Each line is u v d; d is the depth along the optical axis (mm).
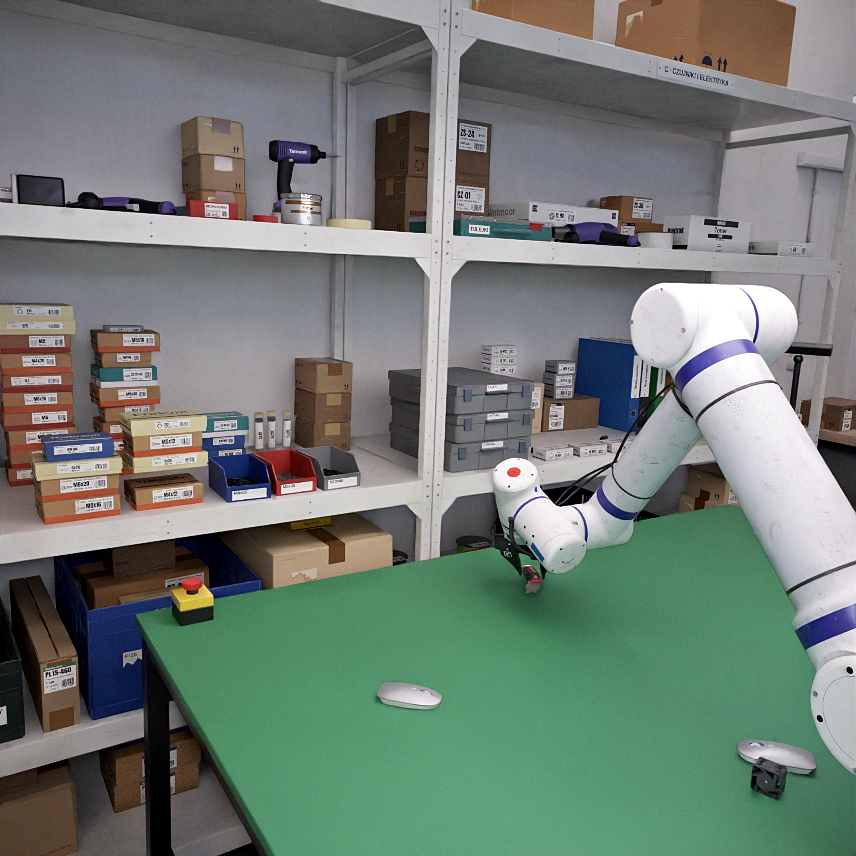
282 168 2112
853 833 1106
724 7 2576
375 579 1917
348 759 1216
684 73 2373
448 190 2014
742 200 3517
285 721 1310
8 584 2187
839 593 1042
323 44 2246
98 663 1772
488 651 1576
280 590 1832
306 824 1074
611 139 3053
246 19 2052
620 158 3095
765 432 1144
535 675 1489
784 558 1102
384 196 2480
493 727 1315
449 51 1950
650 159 3180
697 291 1243
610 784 1182
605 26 2941
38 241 2048
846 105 2815
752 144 3226
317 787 1150
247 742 1250
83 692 1860
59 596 2171
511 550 1886
